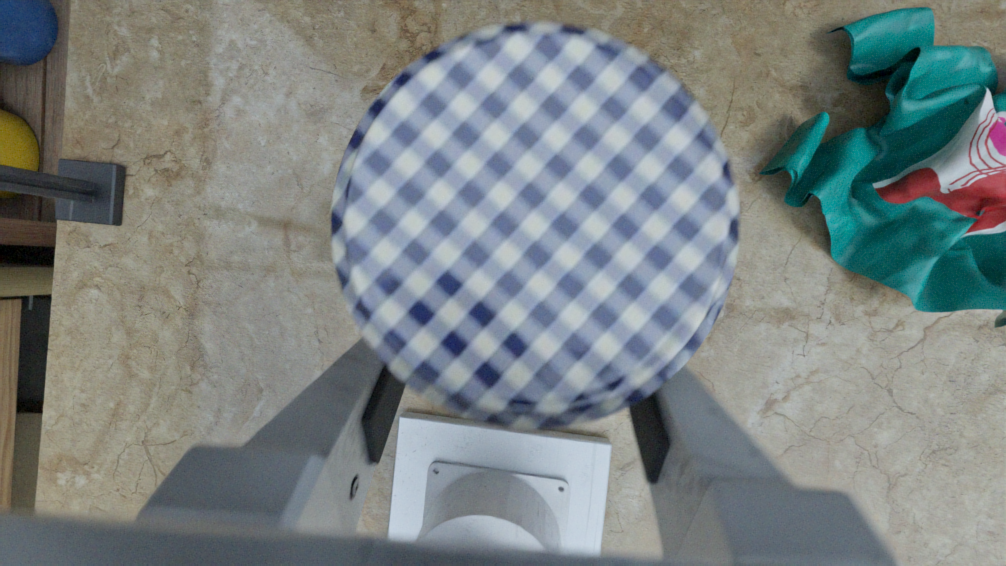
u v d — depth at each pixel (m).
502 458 0.398
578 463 0.393
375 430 0.080
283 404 0.431
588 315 0.068
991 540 0.379
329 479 0.063
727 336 0.393
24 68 1.173
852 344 0.384
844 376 0.386
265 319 0.431
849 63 0.367
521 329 0.068
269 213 0.428
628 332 0.068
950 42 0.373
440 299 0.068
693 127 0.069
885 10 0.376
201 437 0.439
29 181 0.382
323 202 0.423
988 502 0.378
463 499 0.351
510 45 0.069
